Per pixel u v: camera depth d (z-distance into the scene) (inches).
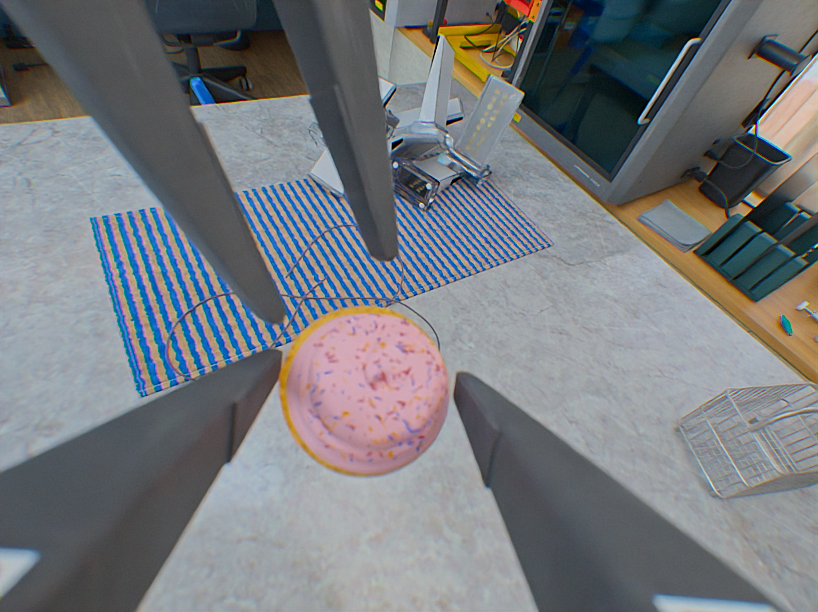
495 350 23.91
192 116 3.89
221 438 3.82
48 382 18.61
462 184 32.70
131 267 22.75
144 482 2.58
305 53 4.89
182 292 22.37
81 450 2.79
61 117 75.45
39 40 3.46
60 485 2.41
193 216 4.03
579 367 24.25
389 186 5.41
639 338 26.44
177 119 3.81
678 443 22.39
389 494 18.29
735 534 19.99
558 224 32.07
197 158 3.97
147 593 2.74
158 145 3.76
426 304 25.04
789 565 19.58
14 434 17.19
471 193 32.21
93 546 2.08
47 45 3.39
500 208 31.72
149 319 21.09
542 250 29.90
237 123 32.53
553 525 2.96
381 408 5.23
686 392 24.53
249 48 102.99
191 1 62.92
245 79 90.14
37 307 20.62
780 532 20.45
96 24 3.36
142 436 3.07
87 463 2.65
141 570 2.59
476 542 17.76
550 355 24.39
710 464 21.28
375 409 5.21
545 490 3.20
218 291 22.80
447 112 31.55
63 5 3.23
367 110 5.02
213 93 80.65
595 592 2.40
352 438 5.18
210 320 21.66
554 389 23.04
